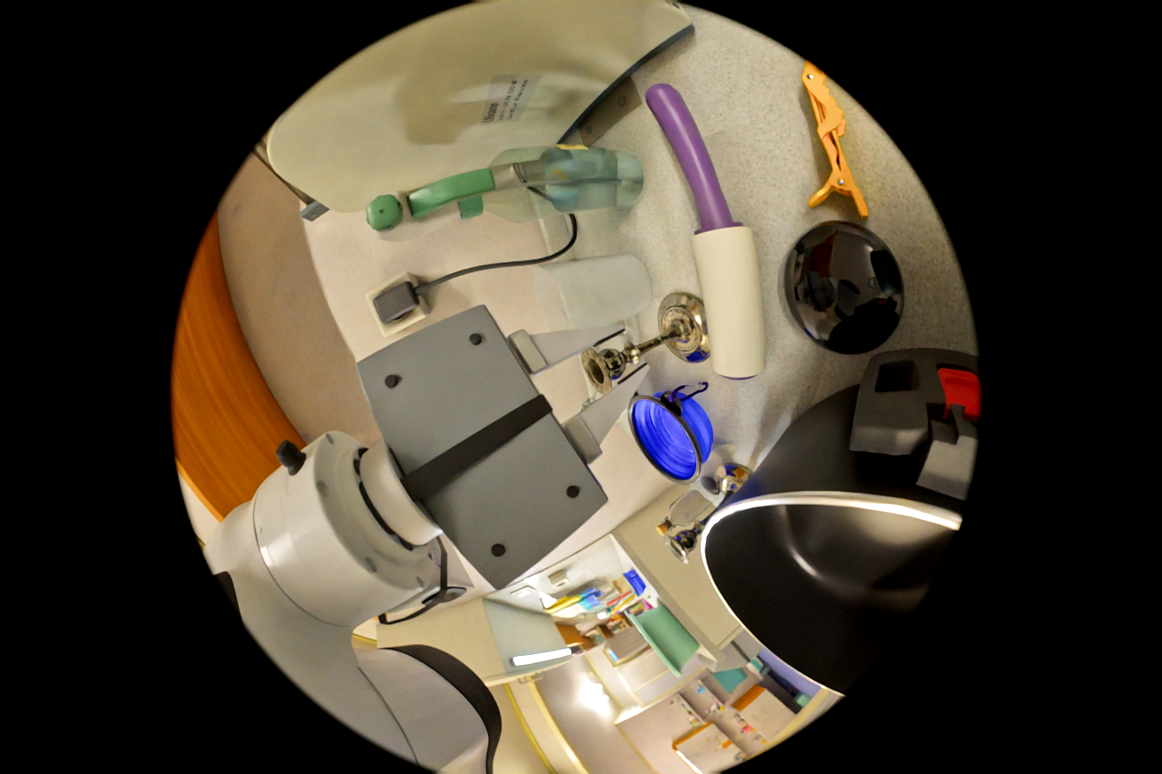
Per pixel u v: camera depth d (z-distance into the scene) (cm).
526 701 77.3
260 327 12.3
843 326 6.7
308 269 15.0
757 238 10.3
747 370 13.1
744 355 12.7
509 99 8.3
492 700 5.2
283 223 9.0
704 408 23.6
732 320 12.2
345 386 24.1
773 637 8.1
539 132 14.8
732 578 13.8
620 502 69.4
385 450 7.2
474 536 8.0
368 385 7.6
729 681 115.0
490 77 5.3
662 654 34.8
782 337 12.3
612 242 23.7
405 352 8.7
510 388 10.5
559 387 42.1
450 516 7.9
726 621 36.3
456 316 10.2
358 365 7.5
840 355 8.4
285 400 18.1
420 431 8.3
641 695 150.6
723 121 6.1
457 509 8.1
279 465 14.4
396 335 26.0
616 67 5.7
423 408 8.5
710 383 21.3
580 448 12.3
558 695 120.0
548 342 13.3
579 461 11.1
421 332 9.2
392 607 5.1
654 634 42.4
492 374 10.3
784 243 8.8
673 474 27.8
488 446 9.1
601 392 18.7
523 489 9.6
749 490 8.9
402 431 7.9
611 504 67.3
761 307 11.3
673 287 19.8
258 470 10.1
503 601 67.0
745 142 6.3
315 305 17.6
